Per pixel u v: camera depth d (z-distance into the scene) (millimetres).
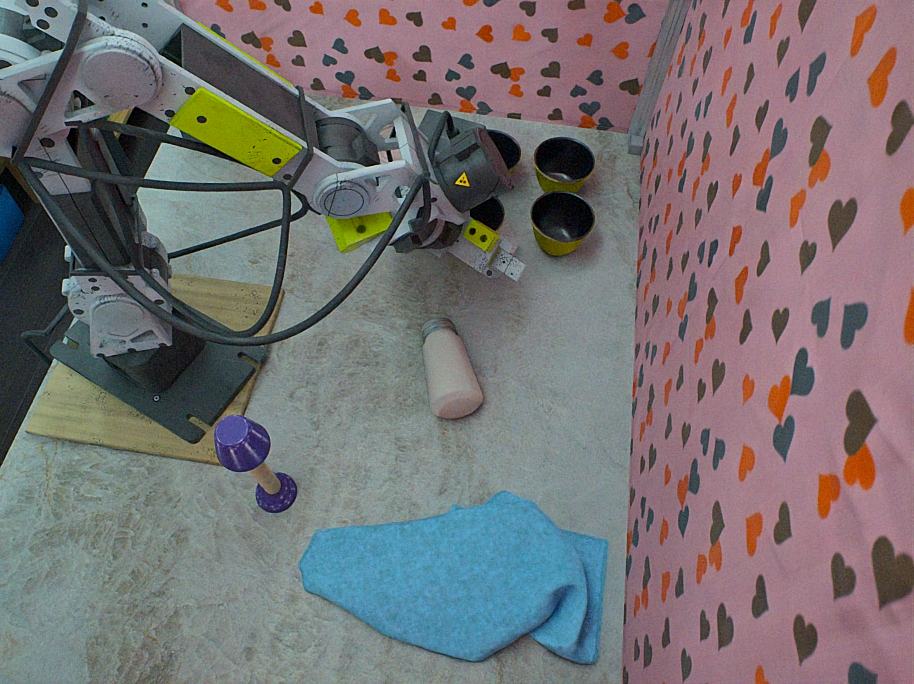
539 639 628
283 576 660
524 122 961
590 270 841
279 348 780
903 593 243
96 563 661
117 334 646
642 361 734
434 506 696
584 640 631
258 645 630
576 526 689
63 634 630
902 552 247
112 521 681
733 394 446
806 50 406
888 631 248
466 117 963
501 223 801
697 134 640
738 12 561
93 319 616
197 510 689
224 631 635
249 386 745
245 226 862
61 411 726
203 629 635
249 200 883
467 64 896
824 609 295
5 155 453
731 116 540
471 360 777
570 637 612
